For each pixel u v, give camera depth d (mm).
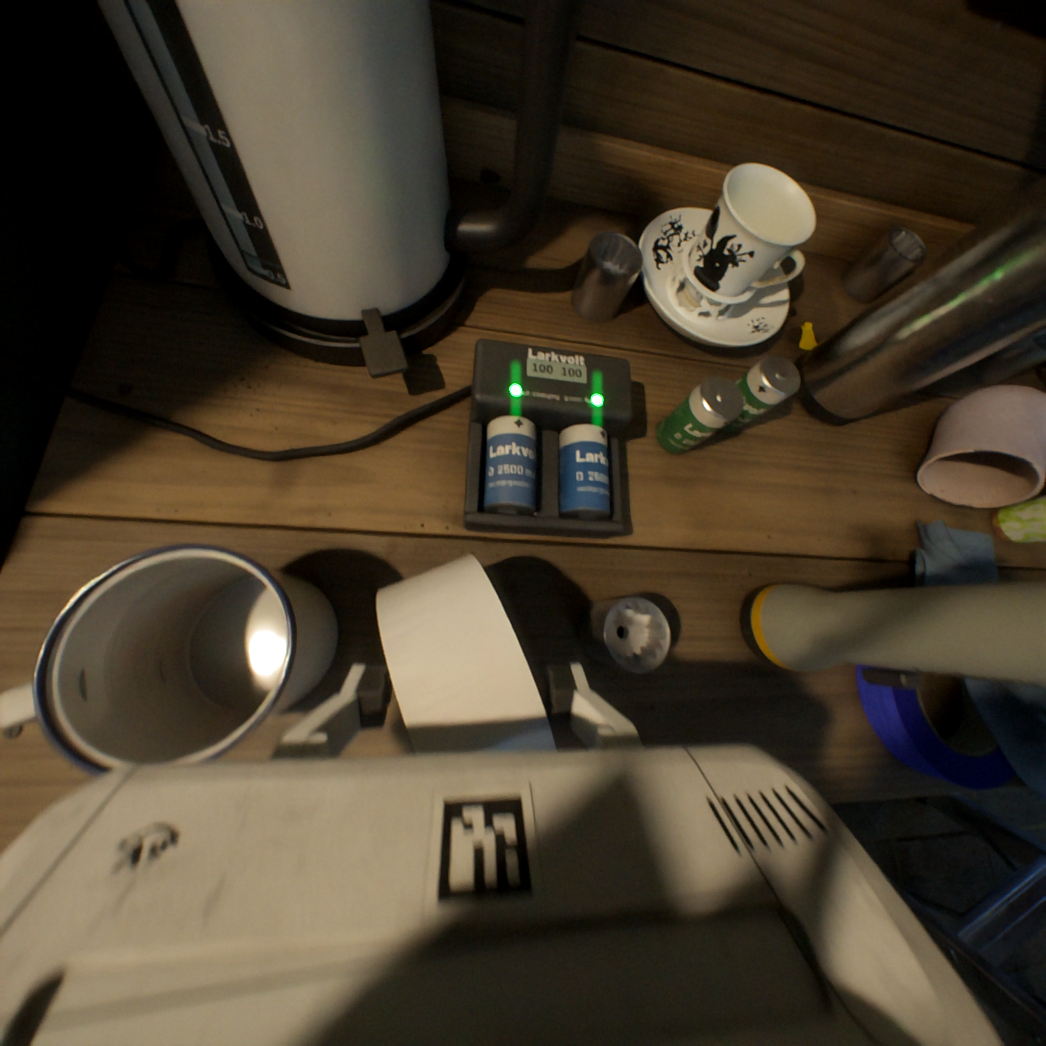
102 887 76
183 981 67
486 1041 64
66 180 258
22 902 73
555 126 188
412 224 217
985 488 329
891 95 291
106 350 248
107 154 286
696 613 276
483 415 246
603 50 271
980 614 159
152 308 260
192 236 279
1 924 70
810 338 361
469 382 289
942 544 315
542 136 190
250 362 263
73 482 226
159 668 190
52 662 142
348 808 93
